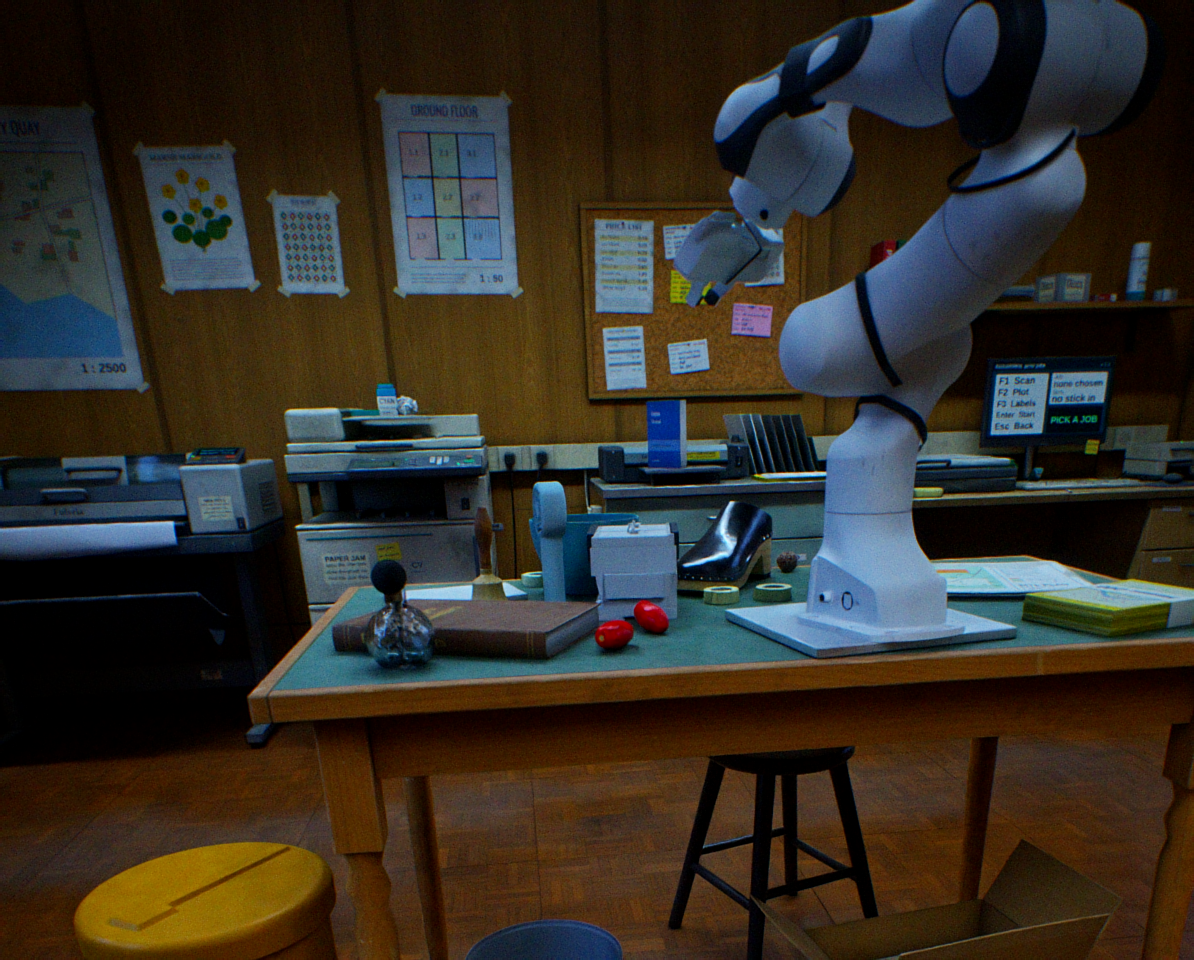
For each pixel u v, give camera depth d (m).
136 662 3.877
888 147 3.550
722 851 2.516
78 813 2.892
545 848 2.564
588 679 1.136
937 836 2.568
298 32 3.203
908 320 1.091
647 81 3.380
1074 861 2.405
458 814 2.803
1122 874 2.332
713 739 1.252
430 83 3.301
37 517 3.082
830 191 1.239
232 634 3.885
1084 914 1.598
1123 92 0.921
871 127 3.519
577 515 1.726
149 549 3.160
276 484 3.583
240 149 3.300
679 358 3.707
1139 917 2.135
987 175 0.959
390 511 3.444
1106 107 0.927
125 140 3.249
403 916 2.232
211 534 3.179
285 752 3.379
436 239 3.471
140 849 2.630
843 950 1.756
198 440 3.611
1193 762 1.338
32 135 3.211
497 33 3.274
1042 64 0.872
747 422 3.573
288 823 2.774
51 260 3.345
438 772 1.221
